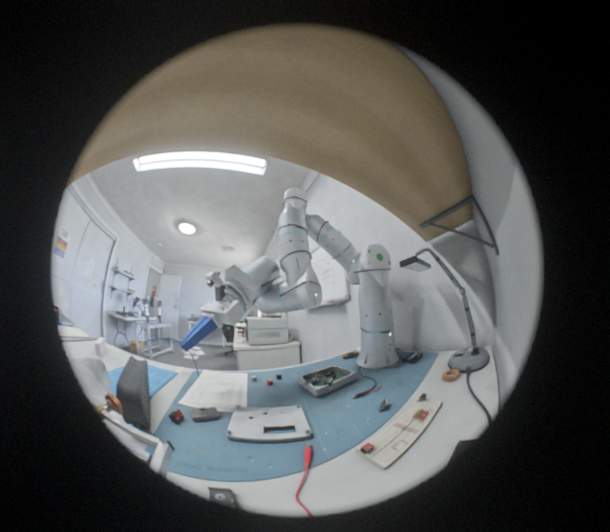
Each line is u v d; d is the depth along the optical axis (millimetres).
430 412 67
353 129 100
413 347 371
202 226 1962
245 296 316
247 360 994
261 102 69
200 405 144
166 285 3053
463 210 169
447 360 183
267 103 71
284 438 100
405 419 84
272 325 1198
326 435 107
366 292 424
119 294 1174
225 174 1145
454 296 262
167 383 167
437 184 140
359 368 348
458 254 256
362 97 56
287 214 471
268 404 201
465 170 77
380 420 110
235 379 300
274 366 1067
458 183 111
